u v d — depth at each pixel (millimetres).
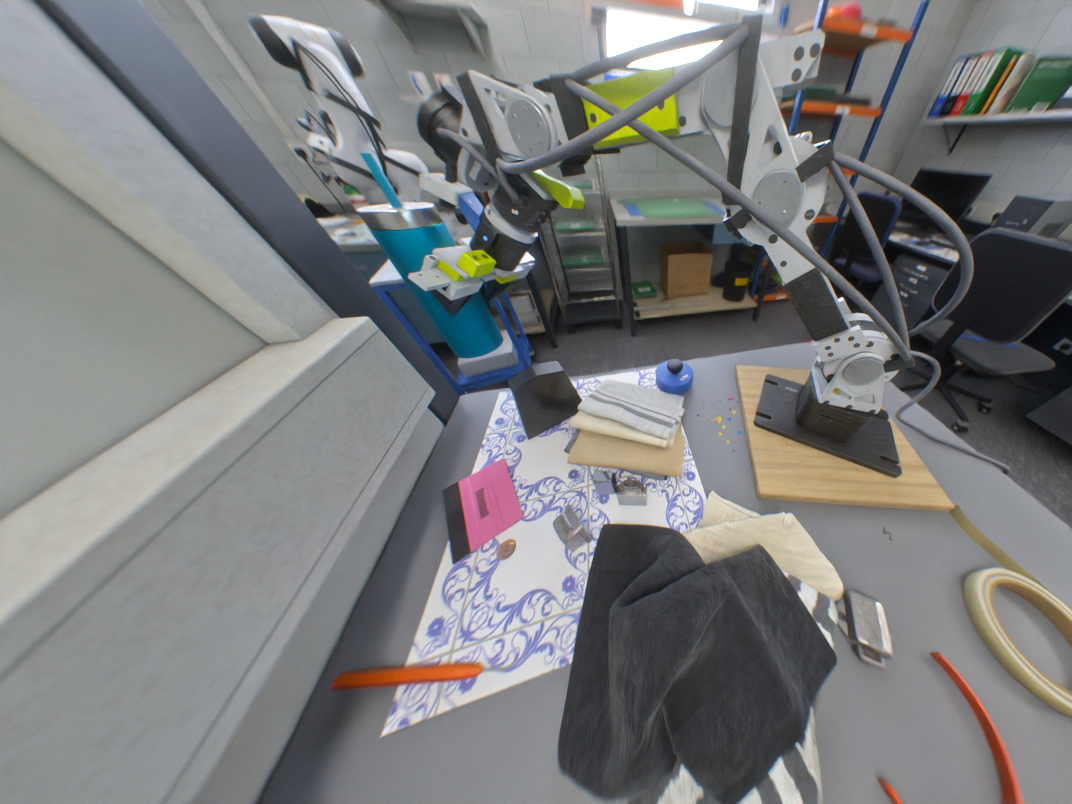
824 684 229
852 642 242
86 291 150
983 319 1241
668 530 304
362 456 235
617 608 221
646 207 1784
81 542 115
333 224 1494
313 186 1621
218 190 210
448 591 265
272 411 180
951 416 1616
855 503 340
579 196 314
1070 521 1171
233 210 216
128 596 121
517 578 275
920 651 246
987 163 1959
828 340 296
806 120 2088
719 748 174
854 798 189
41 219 141
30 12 133
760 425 409
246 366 201
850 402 345
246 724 184
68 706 106
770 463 369
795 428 404
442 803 182
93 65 163
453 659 231
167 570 132
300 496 188
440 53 1430
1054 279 1007
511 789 187
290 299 222
